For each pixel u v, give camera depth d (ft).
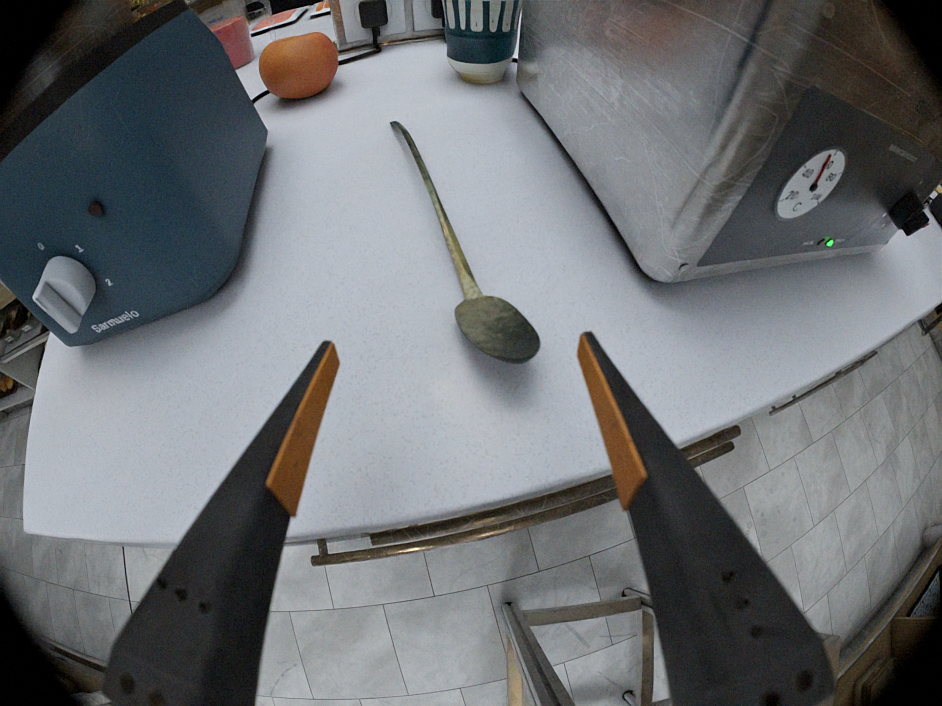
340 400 0.584
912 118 0.259
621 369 0.615
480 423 0.572
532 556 3.066
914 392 3.698
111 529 0.441
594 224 0.766
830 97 0.263
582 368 0.404
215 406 0.571
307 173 0.849
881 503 2.952
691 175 0.449
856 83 0.233
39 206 0.281
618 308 0.670
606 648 2.627
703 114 0.378
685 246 0.548
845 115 0.287
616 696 2.372
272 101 1.085
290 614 2.708
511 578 2.974
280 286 0.685
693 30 0.320
